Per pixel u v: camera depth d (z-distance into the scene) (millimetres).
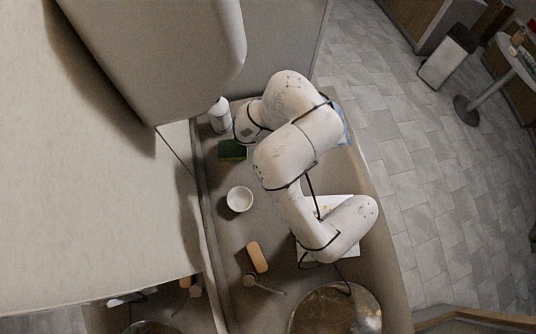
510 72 1360
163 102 264
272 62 727
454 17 1687
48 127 118
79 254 130
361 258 682
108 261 164
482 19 2212
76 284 116
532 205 1748
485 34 2345
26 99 95
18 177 87
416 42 2206
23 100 92
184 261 371
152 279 237
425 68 2011
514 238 1611
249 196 712
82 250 135
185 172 534
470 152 1884
